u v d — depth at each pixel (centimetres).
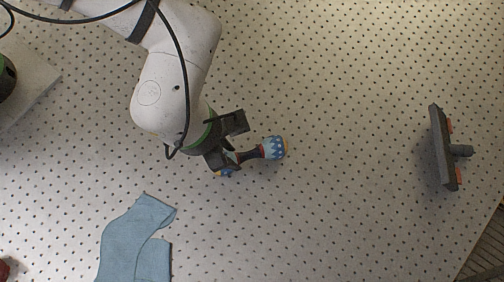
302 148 123.6
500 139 127.2
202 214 116.2
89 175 119.7
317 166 122.0
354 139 125.2
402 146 125.1
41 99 125.4
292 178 120.5
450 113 129.3
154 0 81.5
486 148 126.0
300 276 111.8
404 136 126.2
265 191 119.0
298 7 139.8
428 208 119.2
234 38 134.9
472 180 122.4
